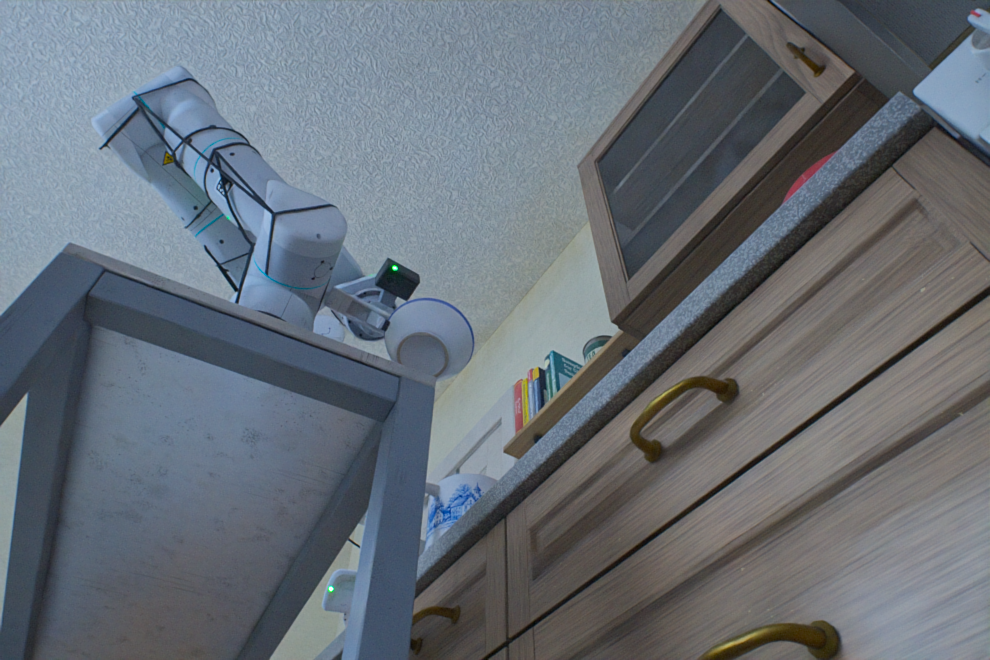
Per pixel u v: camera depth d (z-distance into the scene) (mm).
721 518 527
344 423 717
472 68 2142
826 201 561
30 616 900
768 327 581
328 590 1246
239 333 613
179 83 1127
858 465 447
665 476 617
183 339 596
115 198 2428
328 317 1587
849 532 433
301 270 983
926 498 399
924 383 431
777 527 485
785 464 497
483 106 2219
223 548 862
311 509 811
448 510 1139
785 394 527
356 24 2059
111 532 840
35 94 2191
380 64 2134
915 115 515
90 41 2088
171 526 832
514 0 2017
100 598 938
